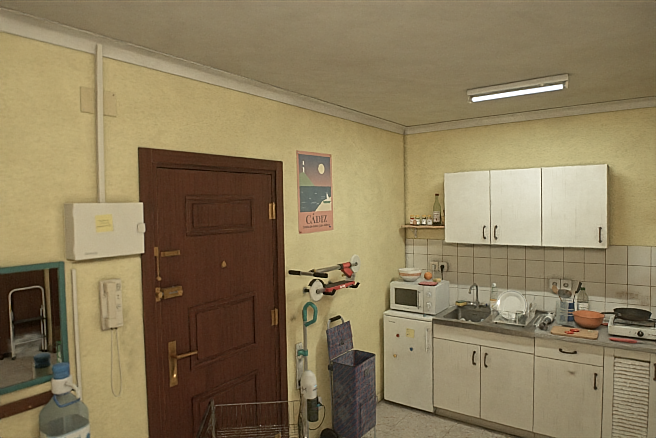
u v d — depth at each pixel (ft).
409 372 12.312
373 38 6.441
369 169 12.492
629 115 10.547
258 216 8.911
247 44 6.583
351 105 10.859
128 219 6.316
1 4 4.963
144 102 6.841
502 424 10.957
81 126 6.051
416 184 14.083
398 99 10.302
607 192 10.118
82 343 6.055
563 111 11.397
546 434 10.131
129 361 6.628
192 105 7.585
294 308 9.816
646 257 10.410
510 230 11.403
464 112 11.891
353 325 11.809
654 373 8.714
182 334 7.424
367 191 12.401
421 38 6.461
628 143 10.583
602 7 5.387
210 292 7.916
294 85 8.935
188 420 7.503
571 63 7.662
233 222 8.337
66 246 5.861
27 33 5.449
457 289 13.341
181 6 5.247
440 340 11.692
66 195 5.892
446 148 13.439
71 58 5.926
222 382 8.130
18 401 5.345
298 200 9.923
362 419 10.119
